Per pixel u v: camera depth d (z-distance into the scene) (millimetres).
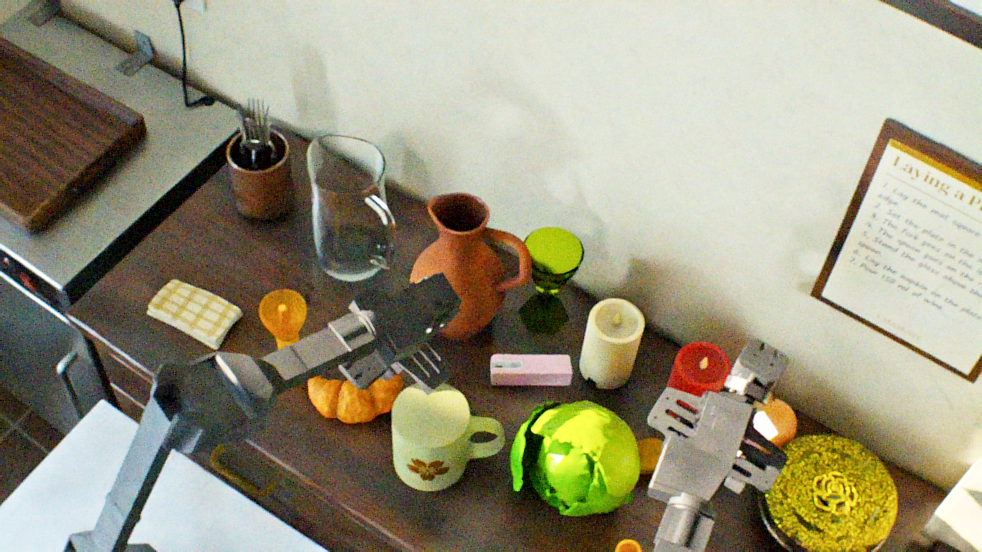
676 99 1401
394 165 1847
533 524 1522
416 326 1347
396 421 1467
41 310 1906
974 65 1119
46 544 1499
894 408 1545
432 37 1583
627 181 1555
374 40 1660
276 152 1800
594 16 1386
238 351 1663
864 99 1234
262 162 1788
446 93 1649
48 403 2321
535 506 1538
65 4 2114
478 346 1687
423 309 1360
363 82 1744
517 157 1656
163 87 2006
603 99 1475
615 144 1520
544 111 1556
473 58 1565
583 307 1736
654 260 1635
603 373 1621
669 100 1409
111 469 1574
